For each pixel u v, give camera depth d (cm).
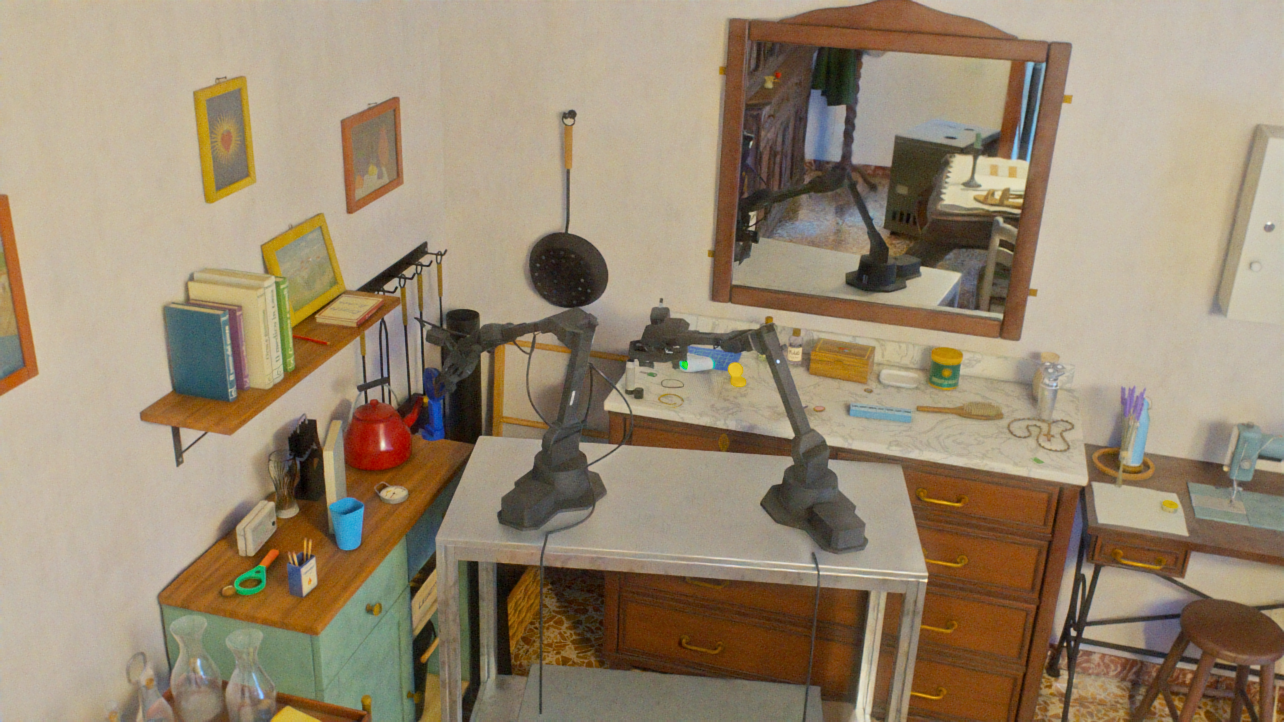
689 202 349.0
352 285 320.4
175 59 237.7
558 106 348.6
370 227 325.6
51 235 211.9
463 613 337.6
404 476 301.7
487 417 396.0
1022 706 322.9
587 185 355.5
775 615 333.8
